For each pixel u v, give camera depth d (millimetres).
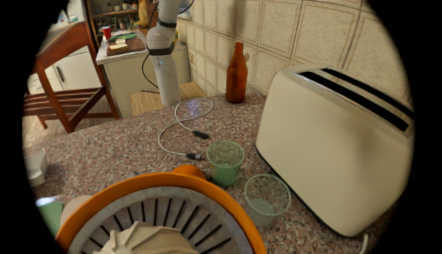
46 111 1287
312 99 223
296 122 254
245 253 118
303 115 240
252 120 490
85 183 319
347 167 198
